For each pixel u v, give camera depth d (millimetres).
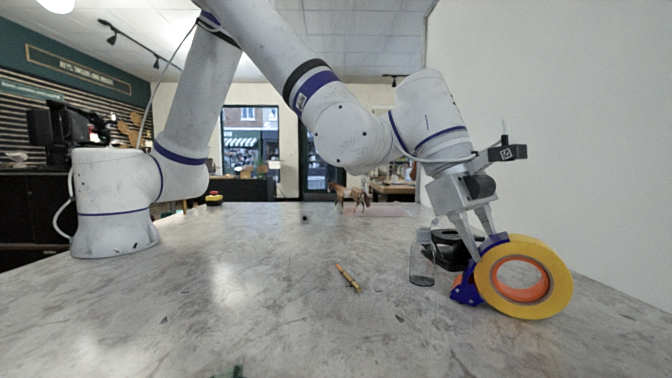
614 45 513
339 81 430
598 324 401
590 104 560
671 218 428
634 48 480
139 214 736
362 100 6316
